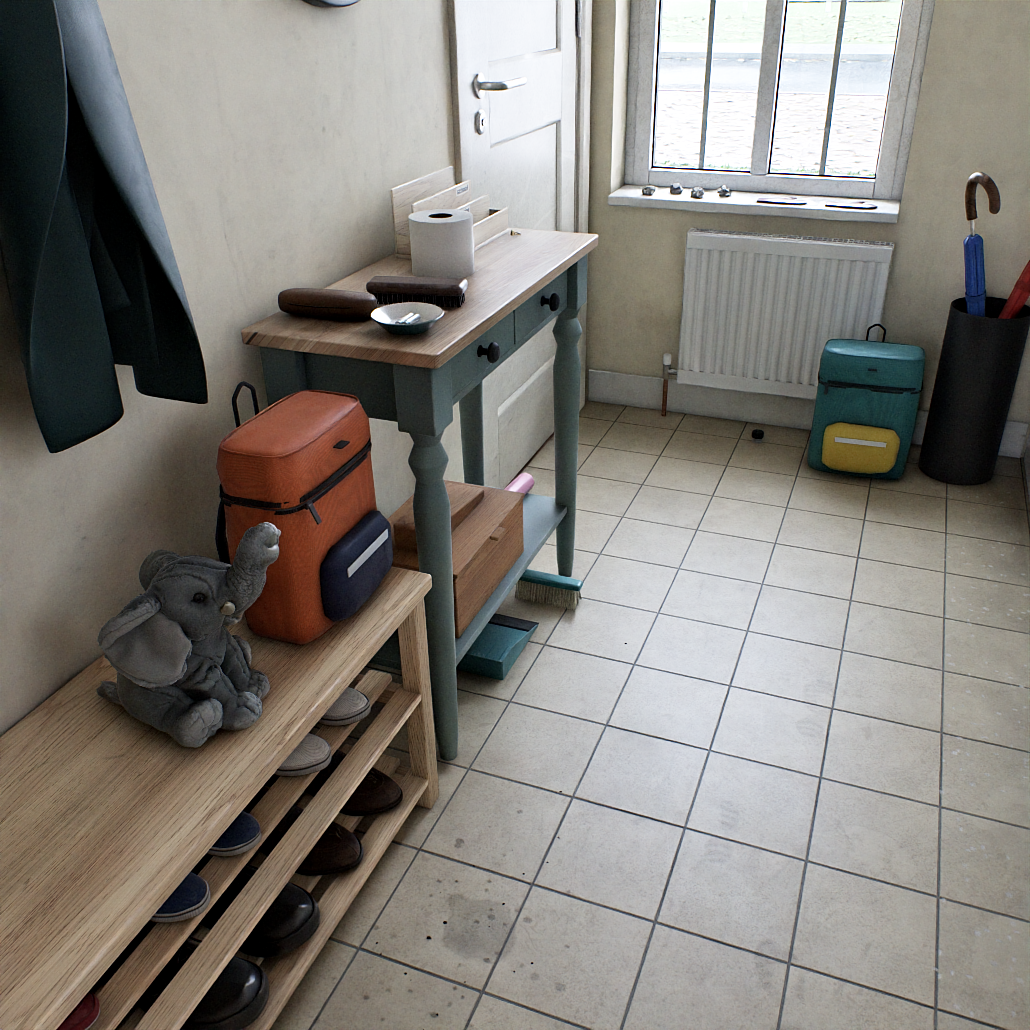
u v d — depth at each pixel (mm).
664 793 1710
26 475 1163
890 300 2798
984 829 1629
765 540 2465
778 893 1521
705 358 2992
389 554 1424
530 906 1506
